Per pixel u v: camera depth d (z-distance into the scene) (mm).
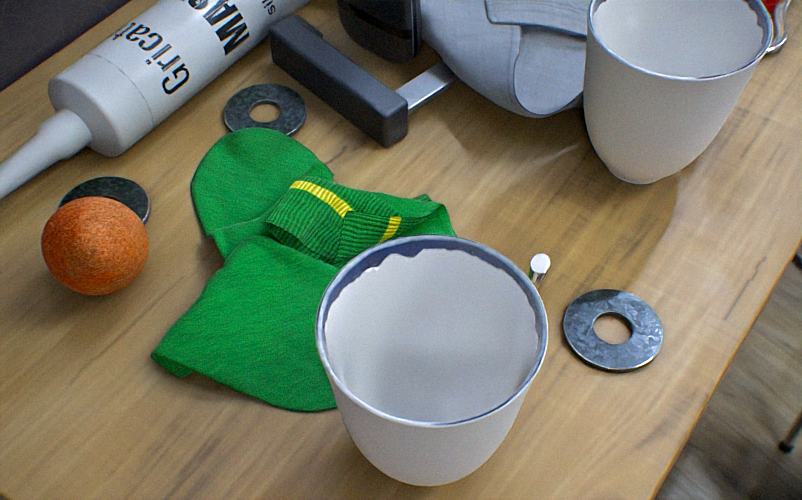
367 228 443
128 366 426
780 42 553
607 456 401
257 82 540
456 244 353
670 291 453
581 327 436
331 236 454
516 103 492
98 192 484
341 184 493
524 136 515
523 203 486
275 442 403
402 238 352
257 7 526
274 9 537
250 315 425
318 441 404
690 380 424
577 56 539
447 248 355
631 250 468
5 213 479
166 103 496
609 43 474
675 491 1522
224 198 483
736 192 491
